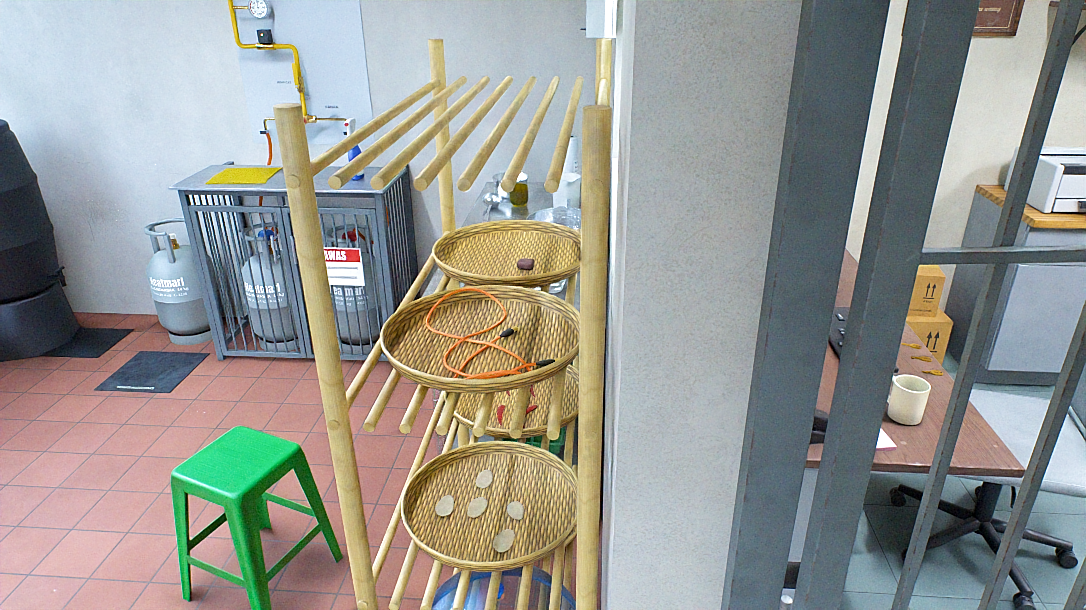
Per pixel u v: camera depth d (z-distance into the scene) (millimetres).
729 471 825
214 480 1958
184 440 2887
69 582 2228
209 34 3258
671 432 809
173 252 3423
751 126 657
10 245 3283
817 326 694
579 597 1148
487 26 3144
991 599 817
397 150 3418
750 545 818
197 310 3536
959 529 2254
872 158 3250
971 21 534
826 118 610
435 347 1212
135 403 3133
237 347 3583
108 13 3255
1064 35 555
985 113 3128
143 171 3572
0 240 3252
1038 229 2844
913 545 784
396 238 3614
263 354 3429
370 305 3393
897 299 633
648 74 645
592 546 1096
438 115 1632
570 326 1260
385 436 2900
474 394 1739
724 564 886
